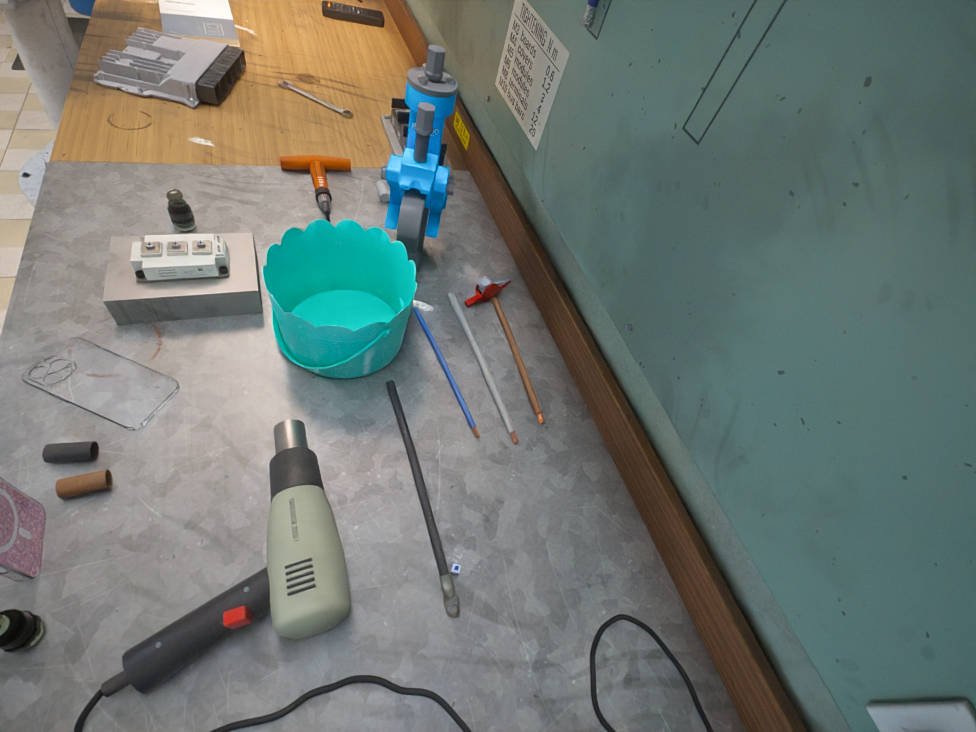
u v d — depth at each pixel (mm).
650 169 528
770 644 490
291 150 886
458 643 480
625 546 589
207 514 490
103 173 732
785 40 372
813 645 423
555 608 524
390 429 601
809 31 354
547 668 487
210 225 725
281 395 590
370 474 560
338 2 1348
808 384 395
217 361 595
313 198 822
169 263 579
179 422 538
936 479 321
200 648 401
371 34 1276
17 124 1966
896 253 324
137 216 699
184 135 834
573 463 641
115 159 757
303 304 679
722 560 536
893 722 359
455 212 900
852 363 360
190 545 470
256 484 520
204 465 518
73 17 2537
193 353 593
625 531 601
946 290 302
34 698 376
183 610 438
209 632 403
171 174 769
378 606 481
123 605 428
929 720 335
